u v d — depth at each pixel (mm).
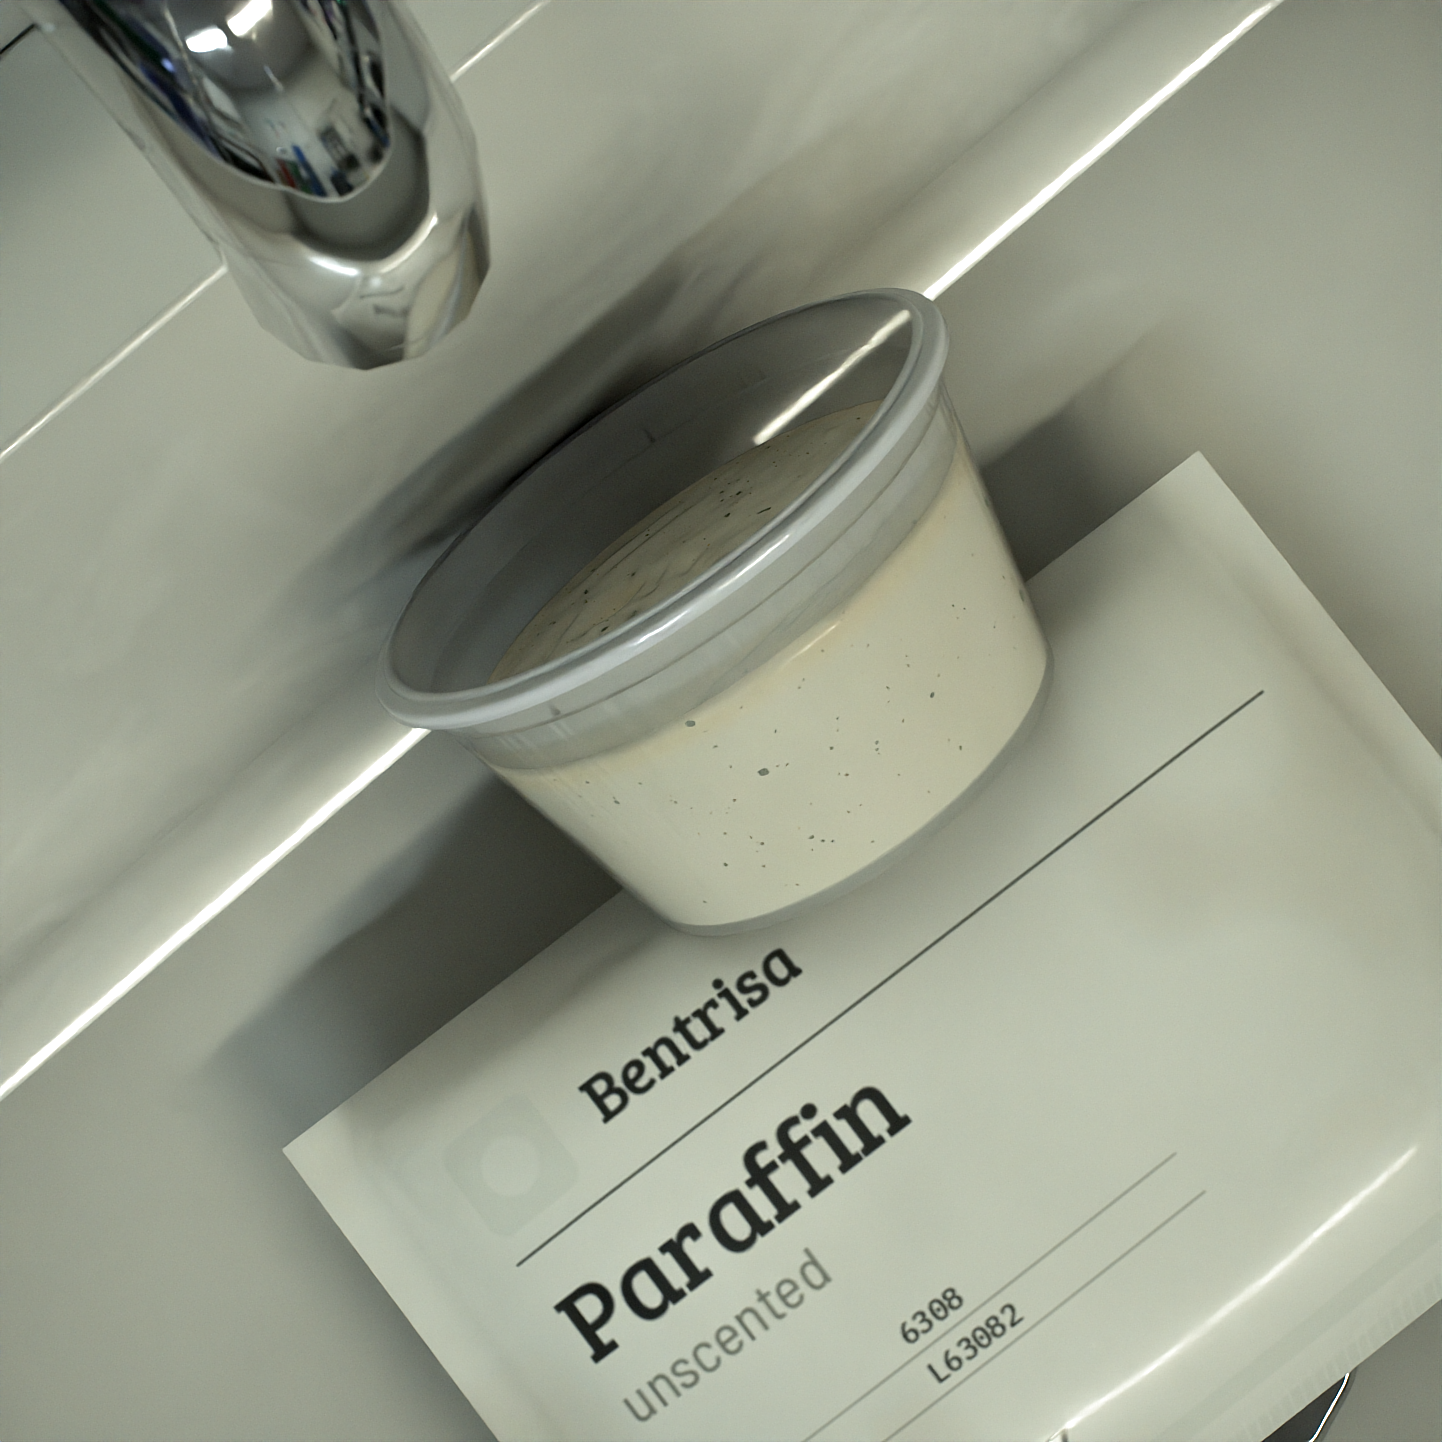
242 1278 451
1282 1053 414
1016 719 403
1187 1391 411
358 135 261
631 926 426
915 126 443
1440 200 468
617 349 431
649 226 410
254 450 382
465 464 426
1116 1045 414
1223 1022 415
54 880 437
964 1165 412
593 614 425
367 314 280
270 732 449
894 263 463
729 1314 411
